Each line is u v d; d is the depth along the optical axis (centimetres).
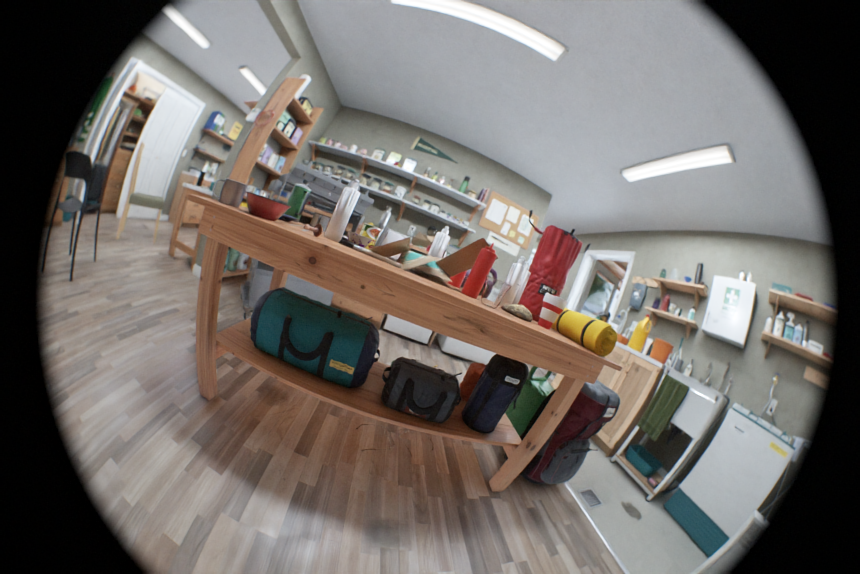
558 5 35.4
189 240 180.8
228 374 75.1
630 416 122.0
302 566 23.6
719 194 73.2
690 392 81.0
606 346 68.0
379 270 49.4
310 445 69.3
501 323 55.3
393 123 235.0
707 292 114.0
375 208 255.8
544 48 70.8
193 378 57.7
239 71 116.3
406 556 39.6
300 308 74.6
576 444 81.6
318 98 168.3
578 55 65.9
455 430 81.8
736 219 70.6
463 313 58.3
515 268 87.4
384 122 233.2
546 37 62.5
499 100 147.1
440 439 107.1
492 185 266.0
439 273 74.5
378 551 38.6
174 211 189.3
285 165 171.3
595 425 82.0
